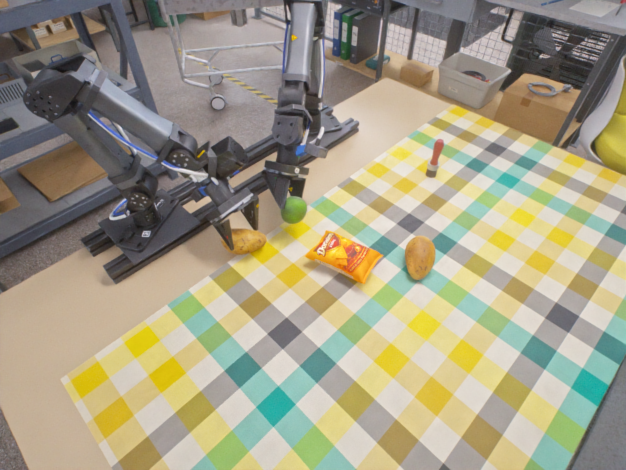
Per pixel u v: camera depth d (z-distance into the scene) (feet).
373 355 2.726
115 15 5.790
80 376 2.657
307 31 3.032
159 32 12.891
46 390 2.602
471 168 4.026
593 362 2.681
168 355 2.745
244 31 12.884
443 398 2.533
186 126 9.355
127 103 2.533
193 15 13.803
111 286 3.132
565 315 2.915
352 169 4.044
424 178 3.934
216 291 3.085
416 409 2.490
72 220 7.369
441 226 3.508
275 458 2.320
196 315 2.948
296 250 3.347
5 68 6.589
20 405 2.542
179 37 9.675
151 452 2.350
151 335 2.846
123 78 6.851
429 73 9.129
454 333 2.828
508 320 2.892
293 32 3.044
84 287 3.129
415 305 2.982
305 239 3.426
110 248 3.389
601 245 3.345
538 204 3.674
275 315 2.940
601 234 3.425
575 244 3.355
